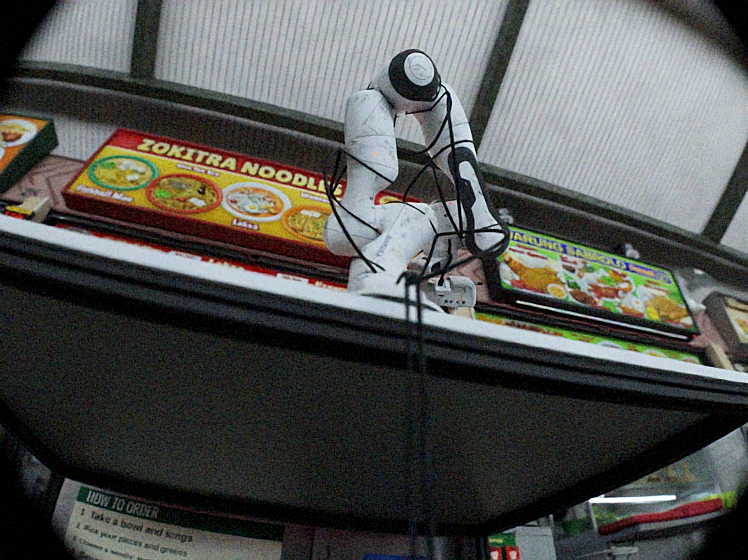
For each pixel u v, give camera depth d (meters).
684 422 0.687
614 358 0.518
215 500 1.192
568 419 0.659
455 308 0.963
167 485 1.127
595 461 0.836
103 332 0.503
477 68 2.831
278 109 2.707
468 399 0.604
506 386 0.487
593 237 3.566
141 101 2.764
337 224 0.784
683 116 3.060
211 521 1.433
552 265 2.886
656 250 3.680
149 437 0.802
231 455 0.848
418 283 0.429
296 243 2.317
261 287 0.427
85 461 1.031
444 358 0.444
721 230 3.406
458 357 0.452
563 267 2.910
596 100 2.978
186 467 0.952
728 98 2.984
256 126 2.934
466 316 2.394
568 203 3.116
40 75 2.356
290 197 2.560
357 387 0.583
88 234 2.191
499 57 2.634
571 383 0.480
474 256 0.512
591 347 0.520
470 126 2.944
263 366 0.547
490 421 0.664
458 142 0.809
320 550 1.474
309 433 0.724
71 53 2.529
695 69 2.867
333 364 0.537
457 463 0.832
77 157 2.907
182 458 0.895
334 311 0.446
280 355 0.524
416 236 0.754
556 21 2.689
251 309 0.425
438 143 0.830
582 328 2.776
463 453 0.784
